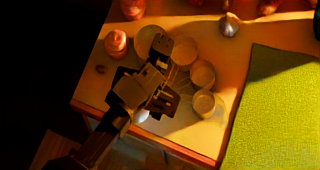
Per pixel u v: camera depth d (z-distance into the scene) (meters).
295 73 1.845
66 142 1.919
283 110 1.815
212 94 1.823
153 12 1.942
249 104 1.827
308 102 1.817
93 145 1.473
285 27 1.894
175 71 1.880
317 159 1.767
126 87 1.537
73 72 2.910
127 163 2.134
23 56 2.953
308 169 1.760
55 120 2.849
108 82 1.886
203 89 1.826
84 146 1.470
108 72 1.895
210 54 1.887
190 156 1.802
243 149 1.790
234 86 1.852
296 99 1.822
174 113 1.685
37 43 2.967
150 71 1.572
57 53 2.945
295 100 1.821
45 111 2.865
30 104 2.881
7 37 2.989
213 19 1.919
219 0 1.936
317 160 1.766
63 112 2.858
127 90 1.535
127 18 1.939
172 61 1.857
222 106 1.837
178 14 1.933
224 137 1.810
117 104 1.519
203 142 1.810
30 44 2.969
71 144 1.916
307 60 1.852
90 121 1.956
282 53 1.865
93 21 2.979
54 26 2.987
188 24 1.921
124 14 1.930
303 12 1.904
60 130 2.834
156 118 1.723
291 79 1.841
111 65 1.901
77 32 2.968
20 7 3.030
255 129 1.805
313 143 1.781
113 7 1.957
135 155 1.956
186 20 1.925
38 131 2.840
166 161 1.969
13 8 3.031
